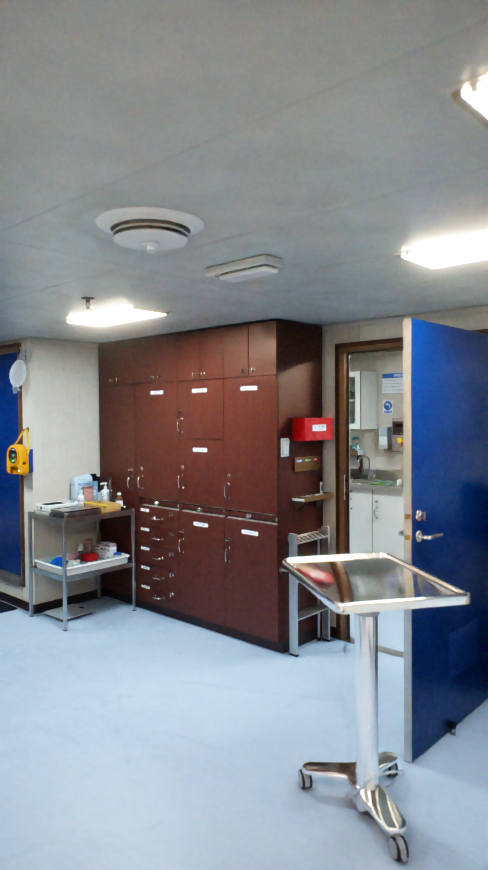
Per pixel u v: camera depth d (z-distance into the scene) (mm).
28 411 4998
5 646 4304
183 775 2747
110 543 5110
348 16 984
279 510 4090
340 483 4344
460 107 1272
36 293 3188
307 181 1681
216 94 1221
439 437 2983
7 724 3214
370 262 2589
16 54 1081
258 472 4178
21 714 3321
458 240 2265
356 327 4241
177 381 4739
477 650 3336
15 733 3122
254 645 4286
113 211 1901
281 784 2675
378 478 6421
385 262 2591
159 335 4909
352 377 6623
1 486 5363
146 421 4973
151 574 4976
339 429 4337
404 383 2797
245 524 4270
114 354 5241
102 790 2642
